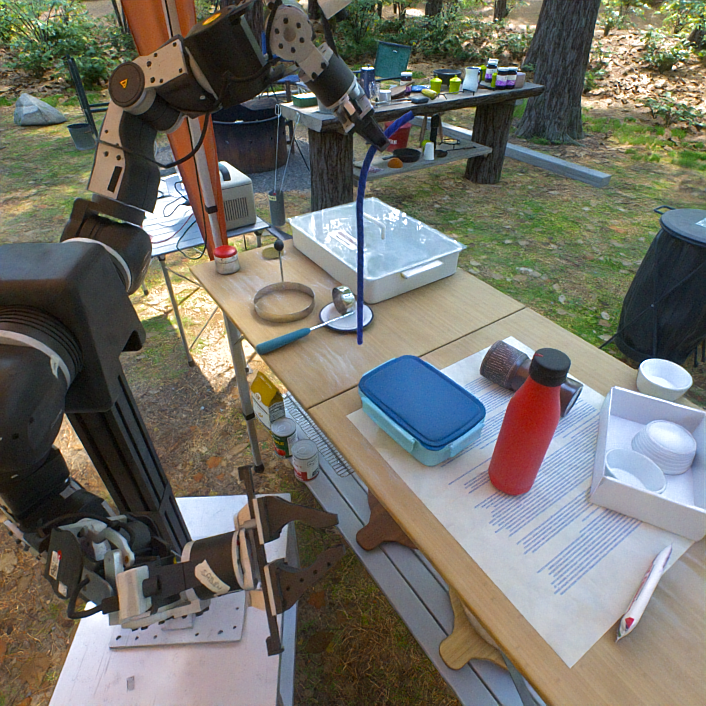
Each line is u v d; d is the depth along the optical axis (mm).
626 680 540
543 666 550
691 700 526
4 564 1505
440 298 1169
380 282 1113
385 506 720
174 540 829
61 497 575
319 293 1182
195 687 853
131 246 633
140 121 640
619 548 663
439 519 696
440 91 3578
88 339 503
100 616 945
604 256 3189
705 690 533
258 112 4782
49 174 4348
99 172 628
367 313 1093
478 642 1044
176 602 452
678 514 657
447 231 3471
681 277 1873
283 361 975
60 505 571
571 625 584
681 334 1996
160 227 2036
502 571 636
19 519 541
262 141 4294
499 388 917
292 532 1216
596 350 1013
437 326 1076
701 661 555
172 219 2102
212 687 853
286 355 990
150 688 851
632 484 671
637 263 3110
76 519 528
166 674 868
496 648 1024
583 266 3074
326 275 1252
